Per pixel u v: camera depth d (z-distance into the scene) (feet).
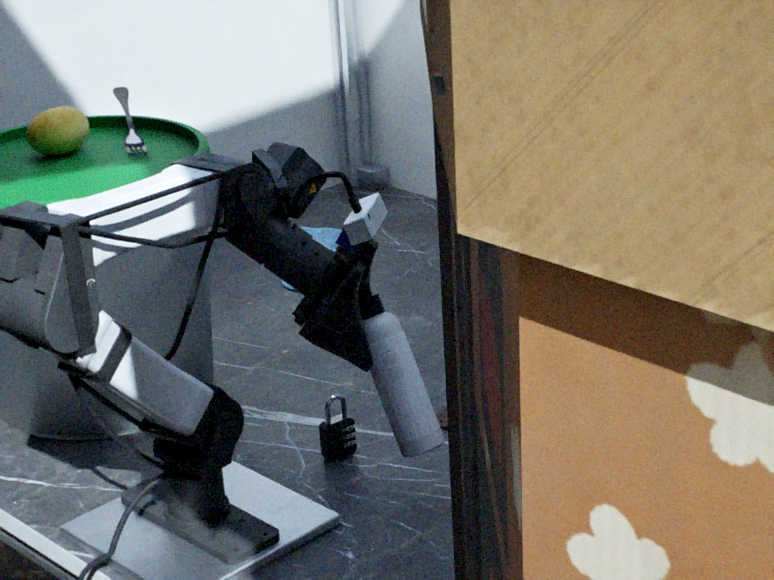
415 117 8.567
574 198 1.577
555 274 1.719
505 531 2.185
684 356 1.630
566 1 1.507
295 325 7.244
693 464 1.668
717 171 1.446
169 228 5.134
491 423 2.365
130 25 7.727
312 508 5.689
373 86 8.732
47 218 4.733
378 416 6.390
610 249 1.565
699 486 1.672
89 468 6.131
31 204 4.906
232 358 6.962
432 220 8.370
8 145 6.679
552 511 1.840
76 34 7.525
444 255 3.665
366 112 8.809
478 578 3.956
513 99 1.592
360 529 5.618
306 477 5.975
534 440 1.824
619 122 1.508
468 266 3.618
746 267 1.457
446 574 5.329
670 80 1.451
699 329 1.606
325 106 8.762
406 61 8.479
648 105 1.477
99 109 7.723
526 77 1.571
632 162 1.512
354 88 8.699
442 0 1.771
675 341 1.632
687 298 1.516
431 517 5.665
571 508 1.817
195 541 5.490
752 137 1.409
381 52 8.598
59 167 6.353
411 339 7.038
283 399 6.574
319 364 6.858
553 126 1.567
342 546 5.523
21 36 7.321
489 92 1.612
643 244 1.534
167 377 5.274
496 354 2.177
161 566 5.396
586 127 1.538
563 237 1.604
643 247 1.535
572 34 1.514
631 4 1.455
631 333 1.670
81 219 4.723
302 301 5.500
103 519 5.699
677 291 1.522
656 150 1.488
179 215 5.153
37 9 7.344
